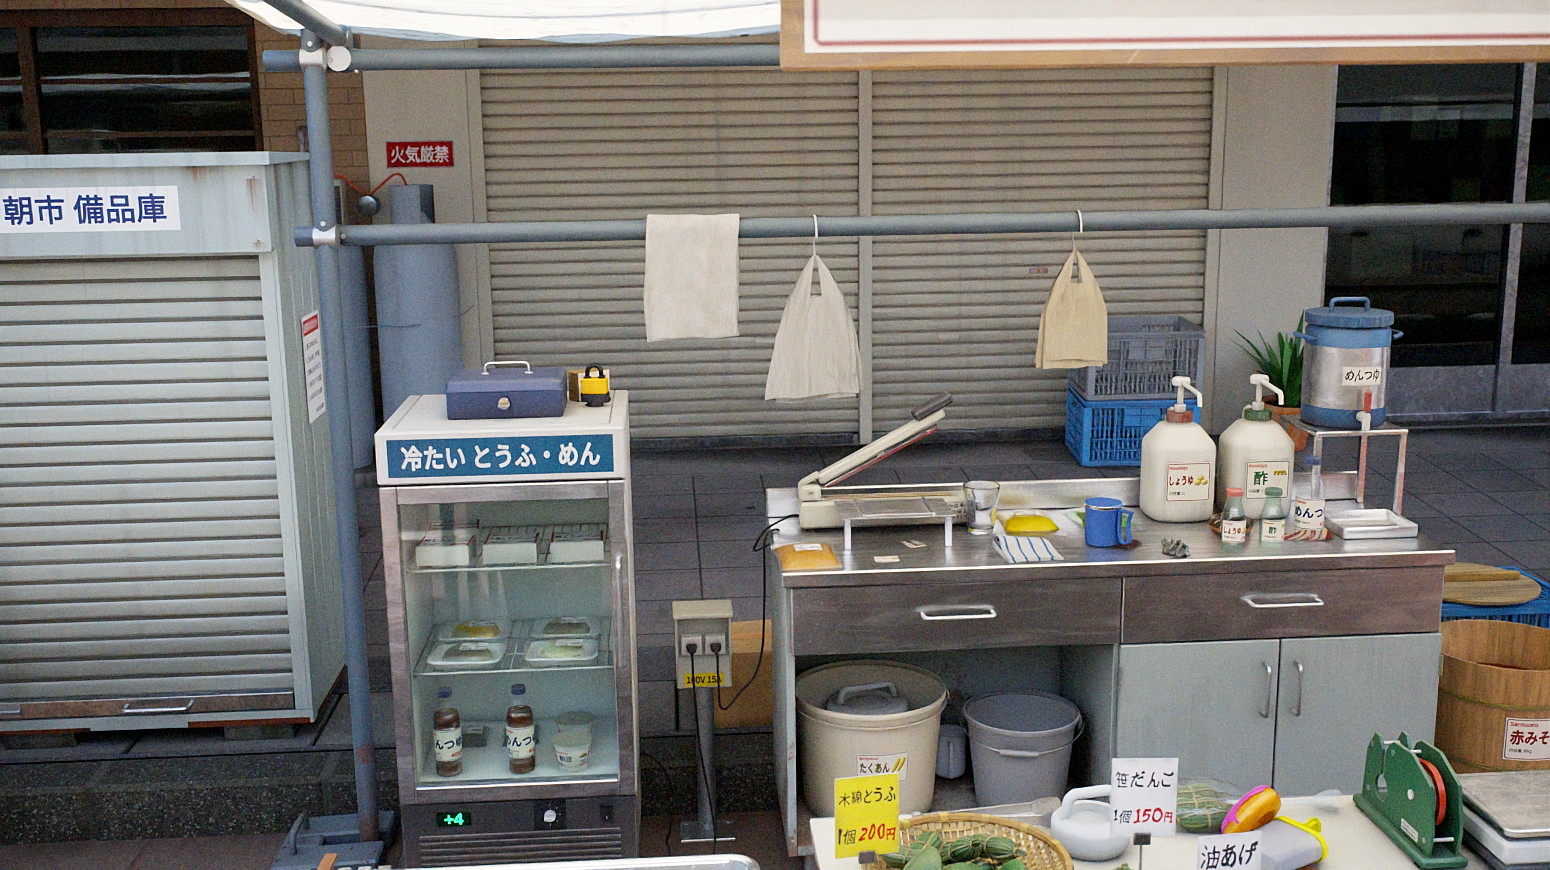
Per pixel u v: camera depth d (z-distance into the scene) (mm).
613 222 3613
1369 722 3598
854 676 3937
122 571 4122
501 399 3426
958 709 4028
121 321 4020
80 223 3847
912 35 1295
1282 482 3777
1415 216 3740
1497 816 2194
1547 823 2171
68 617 4137
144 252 3874
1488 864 2220
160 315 4029
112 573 4121
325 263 3526
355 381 6627
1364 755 3615
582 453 3352
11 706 4138
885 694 3795
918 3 1290
